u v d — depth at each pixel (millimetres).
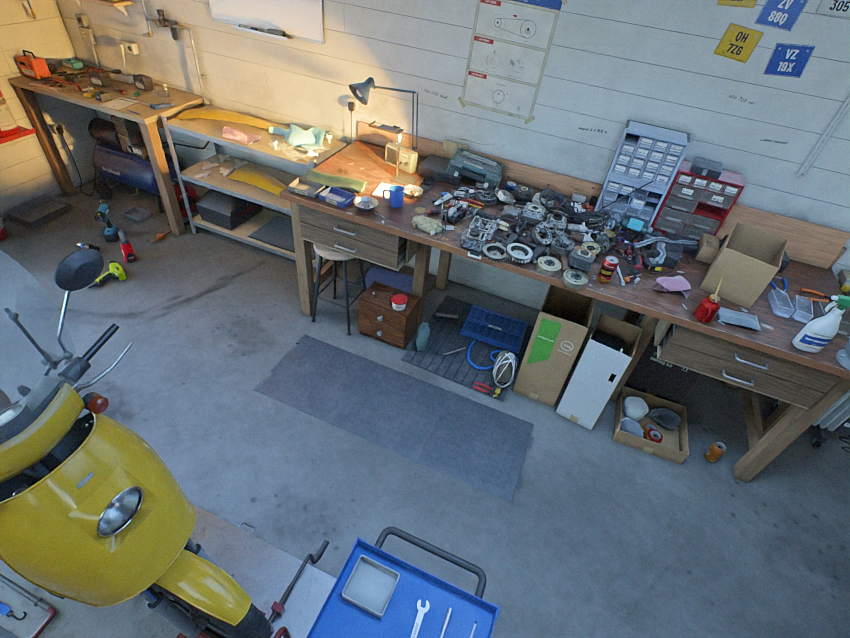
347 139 3109
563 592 2008
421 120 2884
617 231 2324
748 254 2282
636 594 2029
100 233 3571
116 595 1212
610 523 2254
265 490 2215
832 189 2276
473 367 2908
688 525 2283
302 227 2614
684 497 2392
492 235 2367
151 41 3318
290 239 3536
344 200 2498
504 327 3161
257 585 1768
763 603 2050
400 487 2289
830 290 2300
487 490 2317
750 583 2108
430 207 2534
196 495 2167
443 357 2947
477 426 2587
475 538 2141
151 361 2715
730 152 2350
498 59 2512
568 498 2329
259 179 3282
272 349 2870
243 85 3236
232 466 2288
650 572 2103
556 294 2820
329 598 1222
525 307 3393
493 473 2386
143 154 3524
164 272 3306
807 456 2653
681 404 2851
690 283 2231
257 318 3055
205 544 1857
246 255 3539
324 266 3170
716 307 1973
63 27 3536
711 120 2302
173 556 1292
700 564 2150
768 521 2338
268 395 2614
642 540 2207
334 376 2753
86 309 2972
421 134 2938
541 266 2165
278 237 3541
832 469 2604
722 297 2166
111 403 2485
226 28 3031
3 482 1154
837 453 2688
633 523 2265
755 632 1963
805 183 2304
